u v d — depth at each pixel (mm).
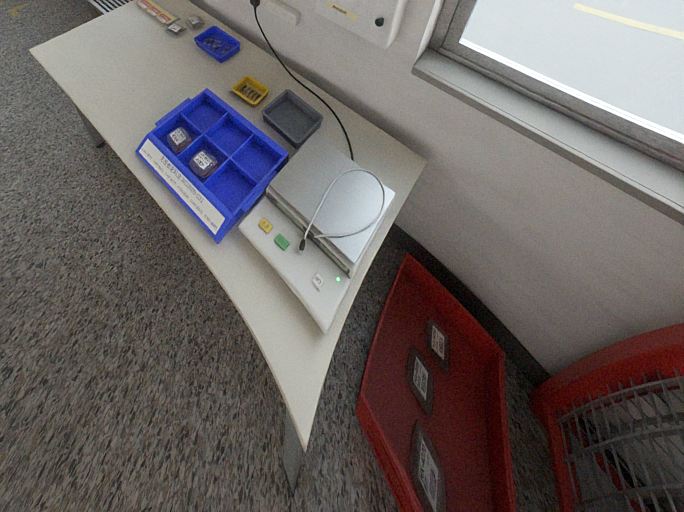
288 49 1523
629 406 1206
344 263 899
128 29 1645
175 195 1057
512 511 1197
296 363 834
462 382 1399
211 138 1220
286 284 919
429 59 1115
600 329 1133
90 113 1289
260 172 1133
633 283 997
